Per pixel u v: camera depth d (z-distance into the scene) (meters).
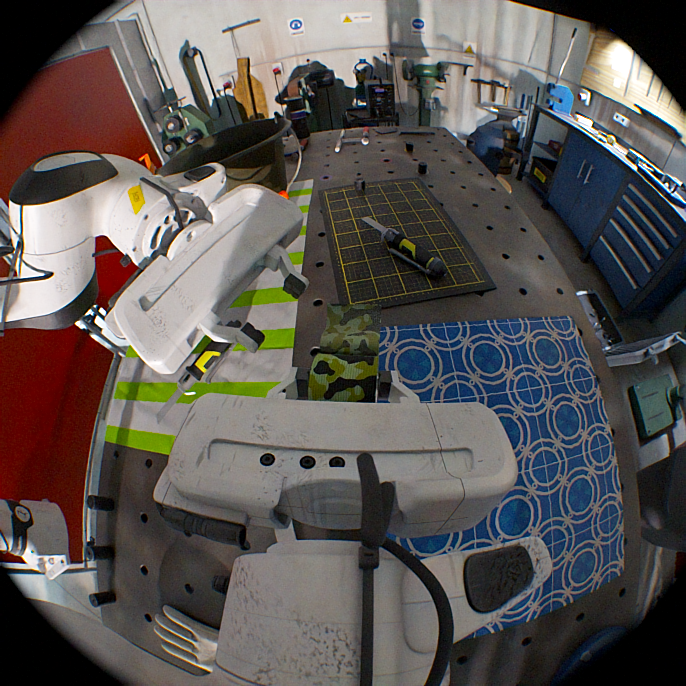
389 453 0.133
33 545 0.173
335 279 0.499
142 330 0.165
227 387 0.414
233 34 1.317
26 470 0.504
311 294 0.491
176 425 0.387
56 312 0.165
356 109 1.981
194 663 0.158
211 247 0.207
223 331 0.194
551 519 0.251
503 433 0.133
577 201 1.422
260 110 2.158
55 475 0.655
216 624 0.217
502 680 0.122
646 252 0.883
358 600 0.053
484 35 1.262
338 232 0.571
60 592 0.594
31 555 0.160
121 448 0.370
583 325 0.393
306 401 0.163
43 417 0.671
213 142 0.520
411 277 0.483
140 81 1.290
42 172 0.091
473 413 0.153
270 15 1.201
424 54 1.601
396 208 0.601
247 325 0.202
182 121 1.361
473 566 0.064
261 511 0.107
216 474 0.112
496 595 0.054
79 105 0.596
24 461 0.508
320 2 1.125
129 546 0.276
